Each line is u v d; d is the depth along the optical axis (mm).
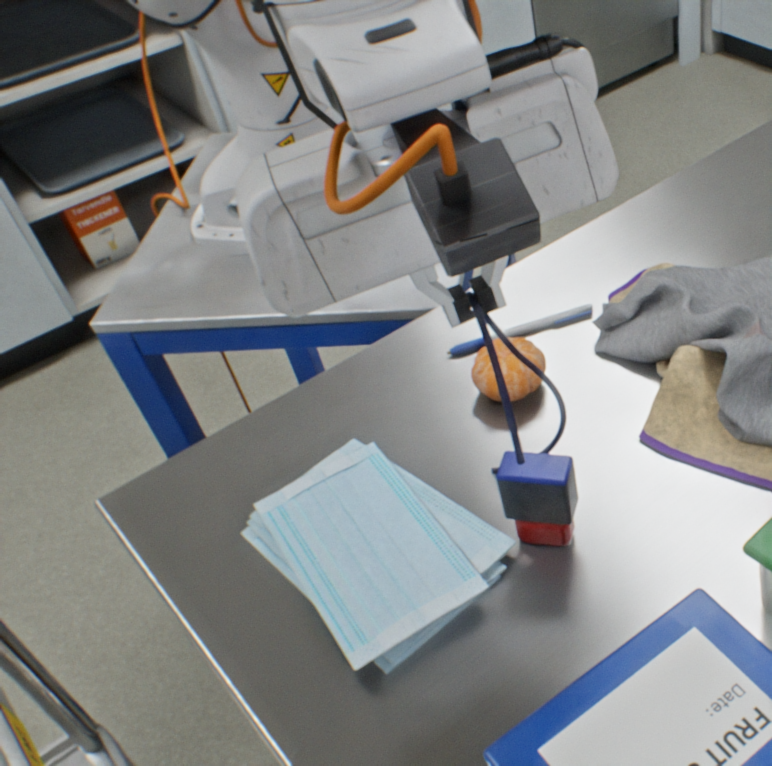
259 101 1071
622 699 508
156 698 1600
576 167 516
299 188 453
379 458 718
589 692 513
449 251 368
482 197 376
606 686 515
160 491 724
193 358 2244
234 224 1185
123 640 1687
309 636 625
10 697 1615
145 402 1166
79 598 1757
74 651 1675
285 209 460
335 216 479
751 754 483
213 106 2215
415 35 401
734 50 3283
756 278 880
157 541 689
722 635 534
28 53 2059
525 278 900
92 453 2030
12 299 2088
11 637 814
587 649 608
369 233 488
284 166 465
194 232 1190
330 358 2221
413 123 438
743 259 905
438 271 1120
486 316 606
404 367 815
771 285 871
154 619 1716
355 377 809
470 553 652
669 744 489
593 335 834
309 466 736
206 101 2214
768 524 590
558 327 844
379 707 585
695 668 520
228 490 722
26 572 1807
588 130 507
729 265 899
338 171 455
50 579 1792
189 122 2340
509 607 634
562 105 494
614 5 2916
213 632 630
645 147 2864
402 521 672
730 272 887
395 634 601
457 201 372
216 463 743
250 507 708
